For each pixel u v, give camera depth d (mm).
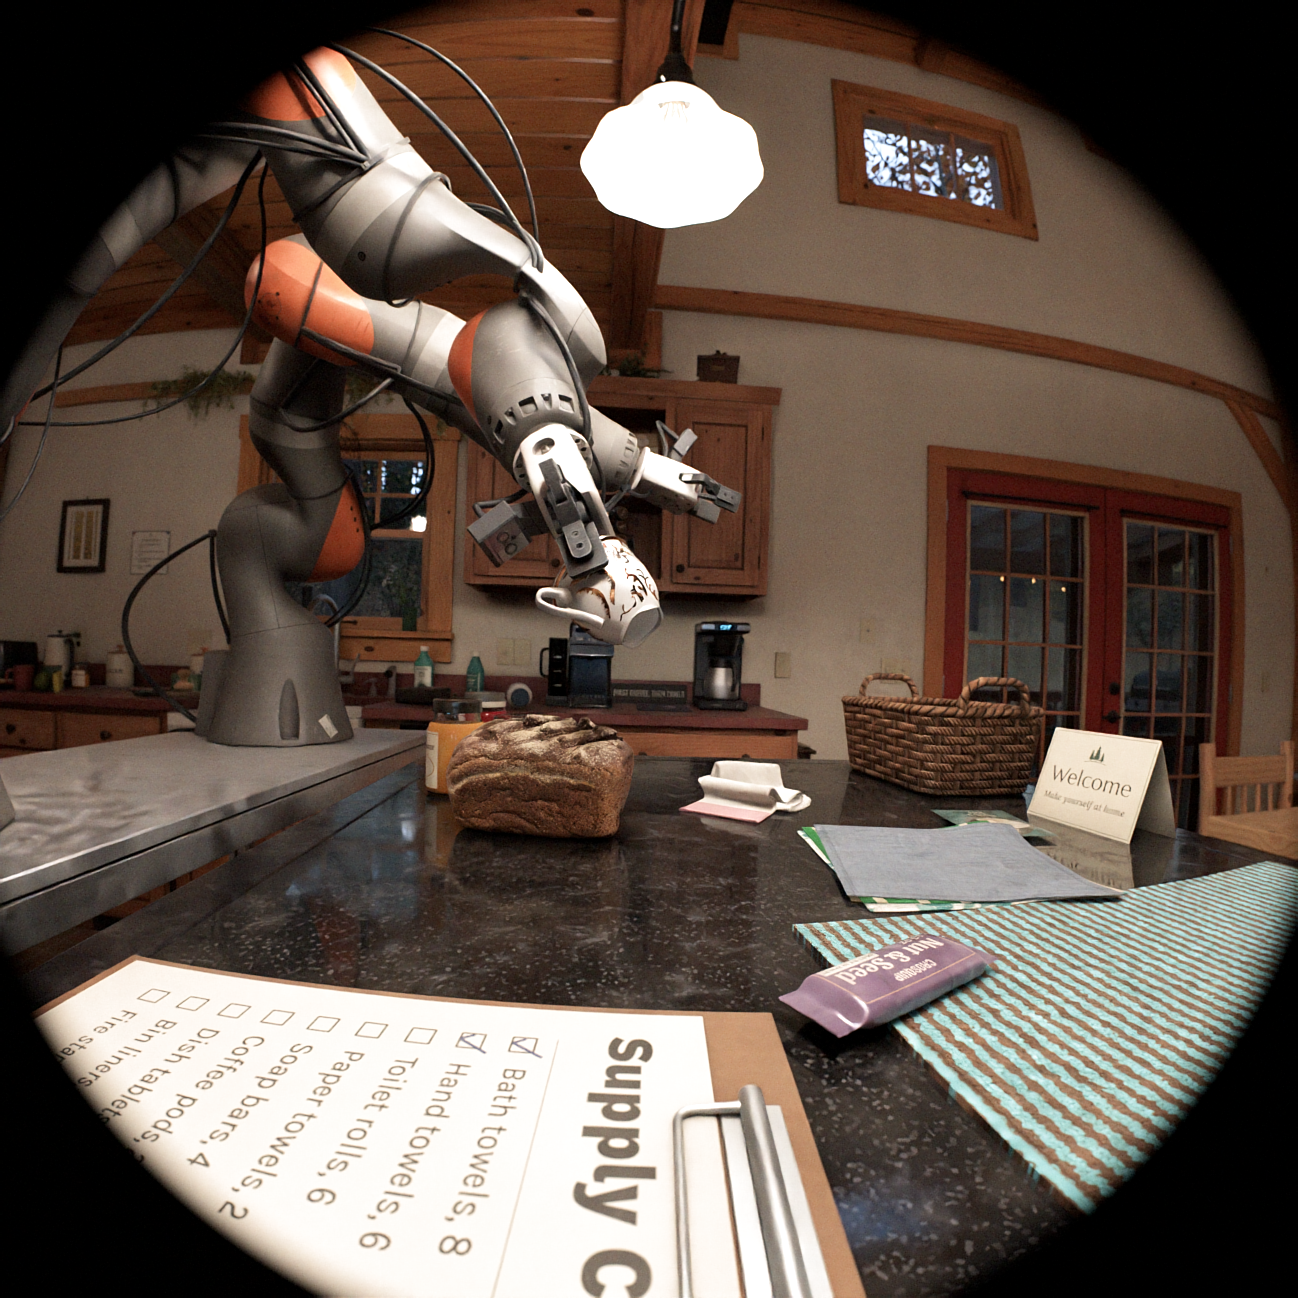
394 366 769
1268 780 1534
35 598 2469
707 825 601
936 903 400
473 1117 191
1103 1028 238
